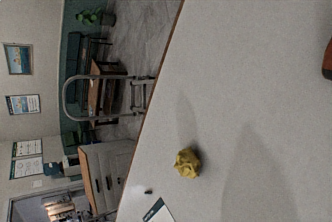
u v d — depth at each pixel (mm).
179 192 283
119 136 2964
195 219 254
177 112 270
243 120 181
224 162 206
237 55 179
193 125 245
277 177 151
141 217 422
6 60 2390
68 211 7124
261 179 166
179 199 284
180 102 263
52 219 6548
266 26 146
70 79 1341
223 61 194
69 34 2714
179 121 268
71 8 2517
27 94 2965
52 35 2623
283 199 146
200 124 234
